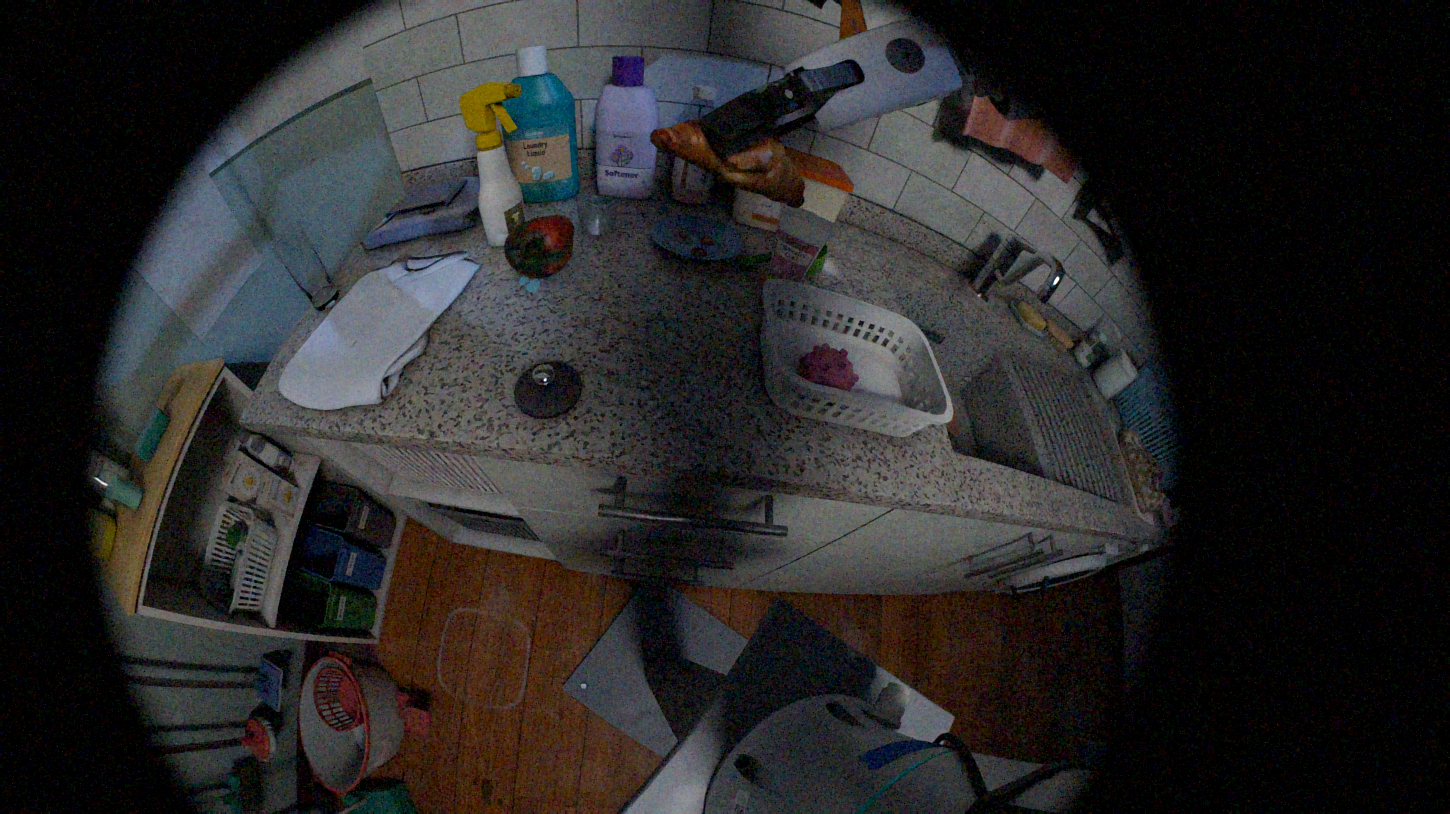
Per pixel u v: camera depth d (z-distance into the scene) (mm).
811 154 394
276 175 397
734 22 237
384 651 1004
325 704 738
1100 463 386
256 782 468
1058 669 924
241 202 402
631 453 309
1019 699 902
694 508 452
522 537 1041
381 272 414
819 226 283
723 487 383
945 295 479
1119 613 953
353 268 435
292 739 734
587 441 312
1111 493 352
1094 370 459
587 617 1097
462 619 1072
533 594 1118
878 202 466
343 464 554
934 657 1027
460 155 477
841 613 1109
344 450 553
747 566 738
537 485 445
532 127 357
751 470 307
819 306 339
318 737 700
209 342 472
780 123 134
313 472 725
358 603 941
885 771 105
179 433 314
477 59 299
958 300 475
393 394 330
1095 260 287
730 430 321
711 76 333
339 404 311
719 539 568
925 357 310
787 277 342
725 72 322
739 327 374
